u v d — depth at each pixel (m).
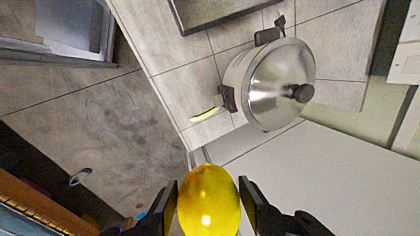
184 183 0.103
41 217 0.761
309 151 0.372
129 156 1.171
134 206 1.374
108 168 1.142
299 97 0.230
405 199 0.227
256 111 0.268
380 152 0.309
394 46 0.257
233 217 0.090
